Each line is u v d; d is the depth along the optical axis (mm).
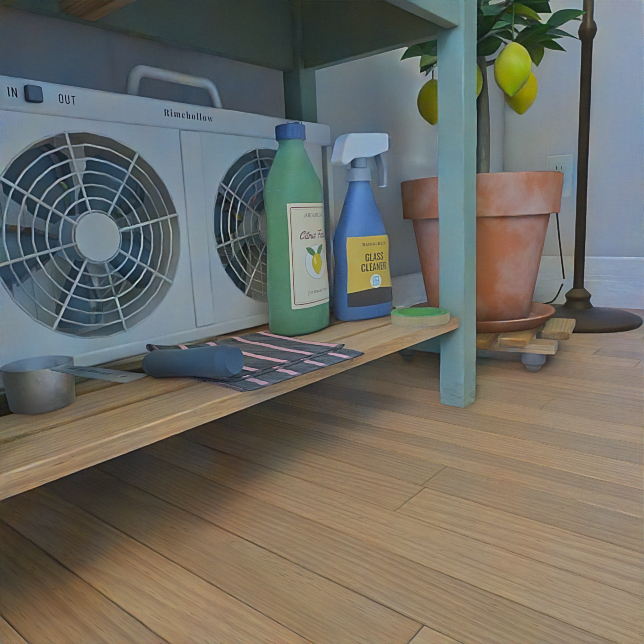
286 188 654
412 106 1267
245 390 475
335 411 805
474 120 746
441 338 796
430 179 934
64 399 453
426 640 367
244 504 553
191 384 511
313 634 376
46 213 575
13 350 515
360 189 755
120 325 625
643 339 1147
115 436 390
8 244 550
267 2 831
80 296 612
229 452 679
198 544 488
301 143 677
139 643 375
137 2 675
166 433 421
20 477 343
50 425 417
